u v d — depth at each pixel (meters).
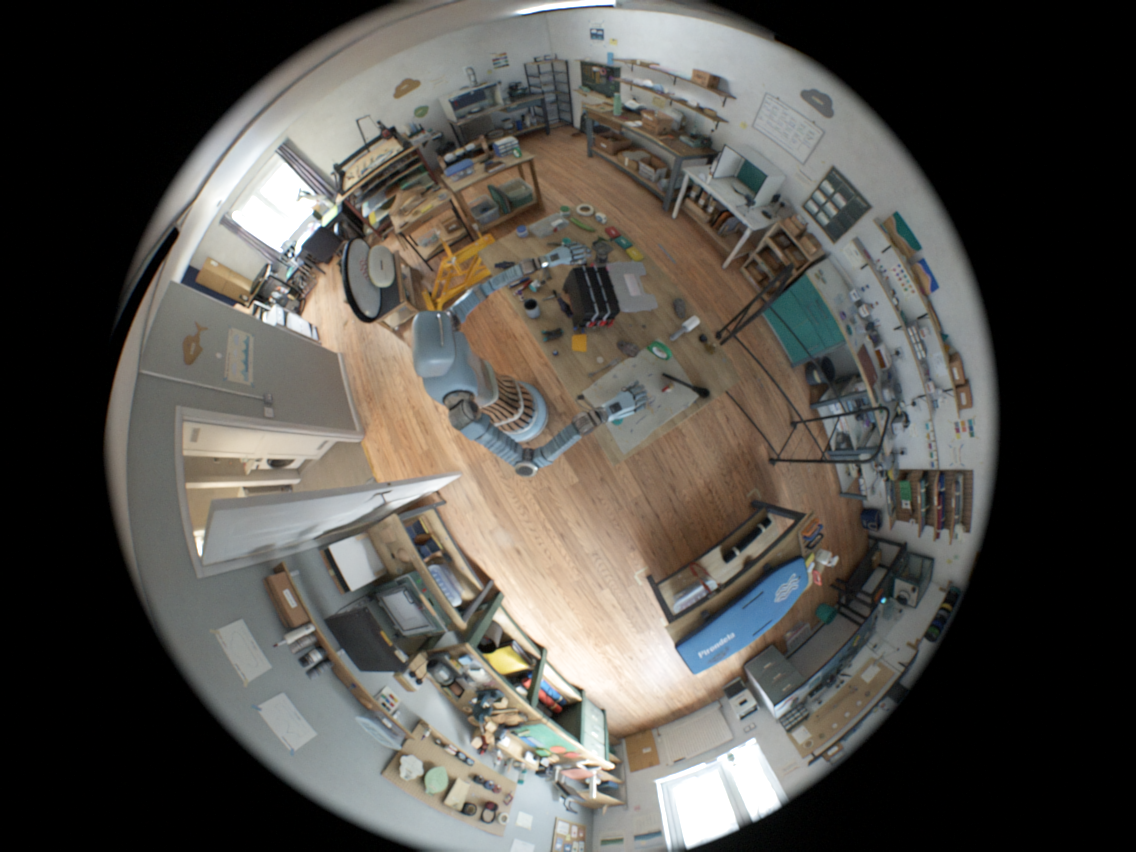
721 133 1.157
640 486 2.087
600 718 1.612
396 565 1.478
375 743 0.462
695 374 1.289
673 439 2.092
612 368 1.343
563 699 1.677
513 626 1.883
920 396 0.665
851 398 1.303
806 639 1.489
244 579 0.560
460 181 1.735
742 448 2.002
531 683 1.486
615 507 2.094
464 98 1.672
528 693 1.360
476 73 1.331
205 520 1.205
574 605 2.037
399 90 1.120
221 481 1.241
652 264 1.376
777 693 0.932
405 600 1.301
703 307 2.162
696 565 1.687
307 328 2.459
